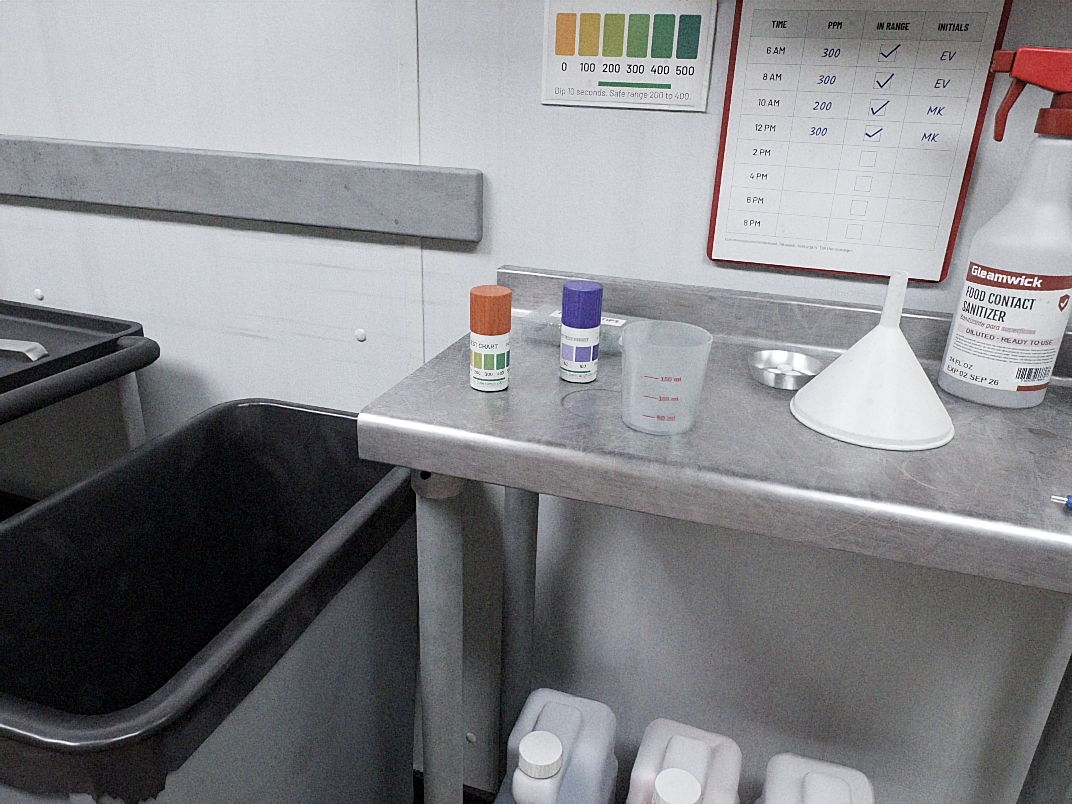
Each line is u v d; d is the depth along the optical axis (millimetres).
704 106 782
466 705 1182
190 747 594
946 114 716
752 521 550
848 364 623
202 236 1030
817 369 724
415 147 892
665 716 1072
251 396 1100
